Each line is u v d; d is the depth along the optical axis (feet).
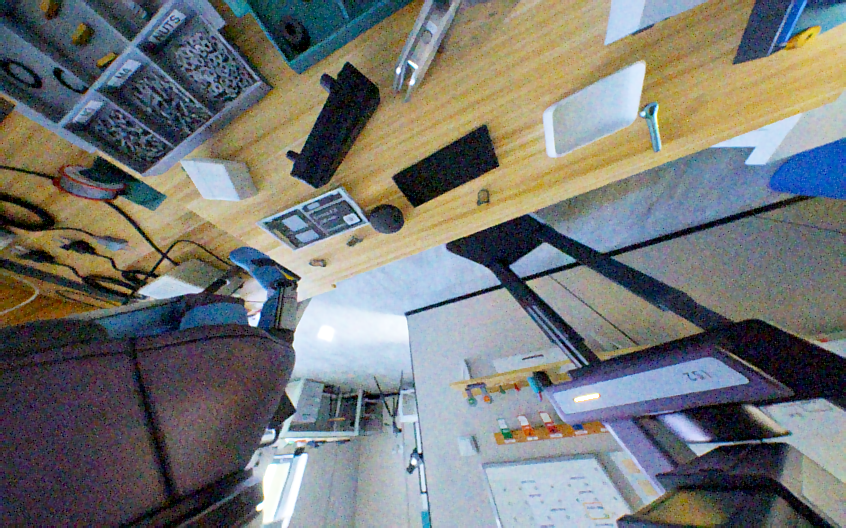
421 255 4.749
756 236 4.157
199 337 0.212
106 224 1.298
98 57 0.590
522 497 2.722
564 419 1.446
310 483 9.949
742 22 0.666
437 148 0.863
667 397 1.137
